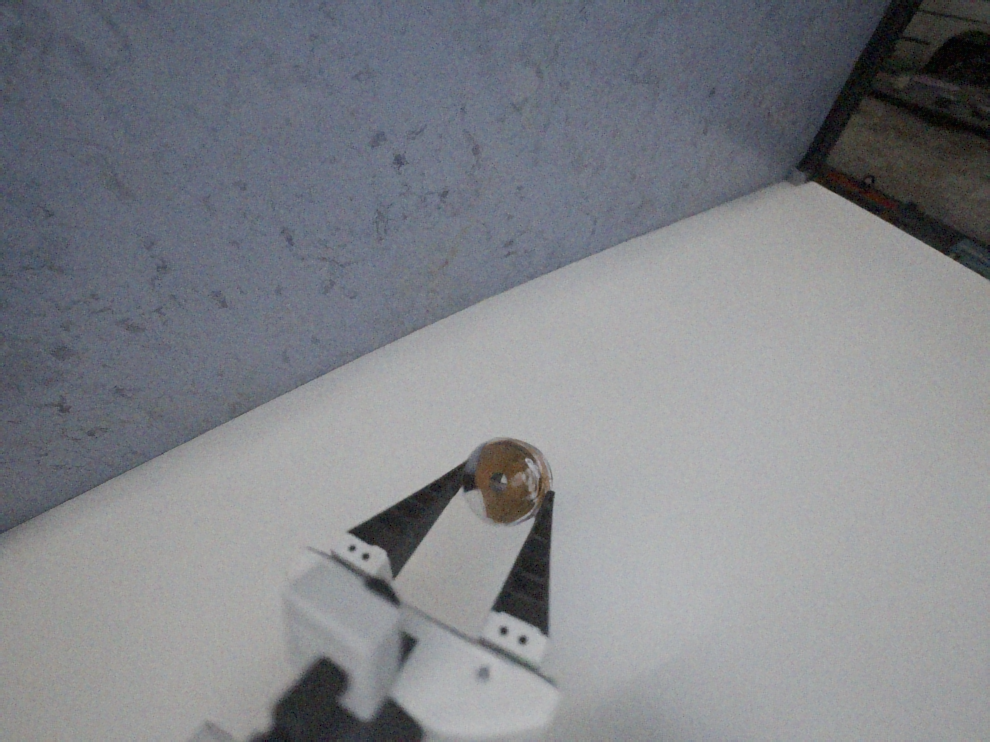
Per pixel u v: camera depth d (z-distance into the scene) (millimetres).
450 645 134
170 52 198
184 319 329
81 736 254
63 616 309
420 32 269
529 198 469
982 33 2933
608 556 355
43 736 252
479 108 345
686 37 396
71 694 272
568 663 300
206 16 195
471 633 316
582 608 327
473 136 365
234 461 419
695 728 267
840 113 673
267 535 367
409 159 348
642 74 407
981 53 2917
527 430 442
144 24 182
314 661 87
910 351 497
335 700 82
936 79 1576
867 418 433
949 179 2646
